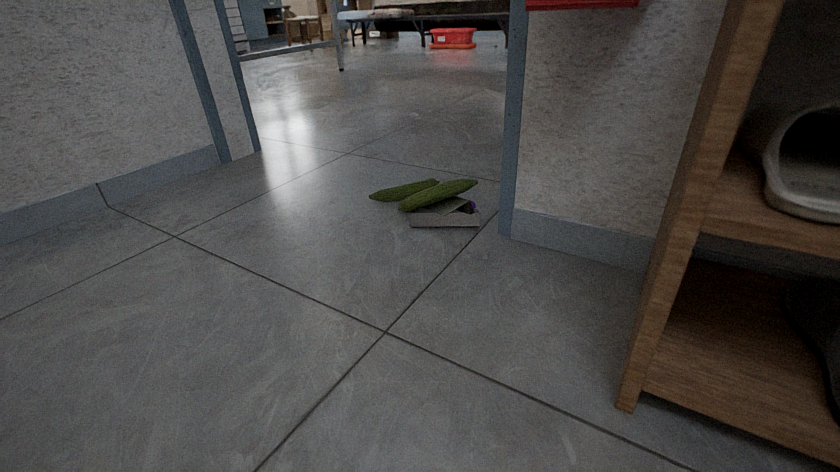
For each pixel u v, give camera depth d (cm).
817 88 47.7
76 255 85.2
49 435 48.6
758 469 40.6
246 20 506.1
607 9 55.4
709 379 43.2
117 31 99.7
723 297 54.2
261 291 70.8
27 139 90.6
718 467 41.0
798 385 42.0
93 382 55.2
